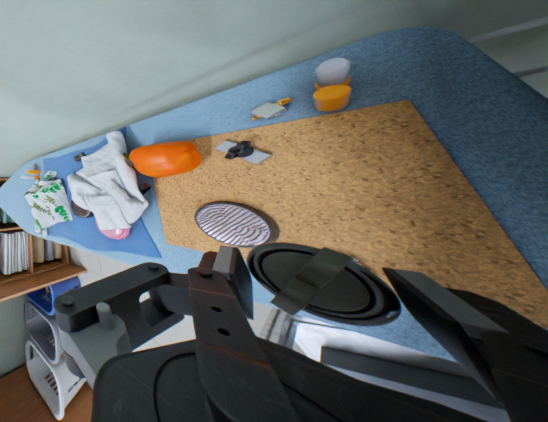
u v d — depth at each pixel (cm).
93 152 45.3
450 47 14.9
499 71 13.5
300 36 21.5
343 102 17.2
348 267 7.6
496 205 13.0
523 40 23.3
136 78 28.3
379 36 17.4
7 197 86.4
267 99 22.7
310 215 18.9
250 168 22.9
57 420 108.5
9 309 155.8
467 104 14.1
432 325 5.4
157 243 30.6
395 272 6.4
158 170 26.1
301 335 55.8
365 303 6.9
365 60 17.8
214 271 7.7
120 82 29.2
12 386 128.9
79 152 49.5
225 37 21.3
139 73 27.2
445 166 14.3
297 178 19.9
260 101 23.2
